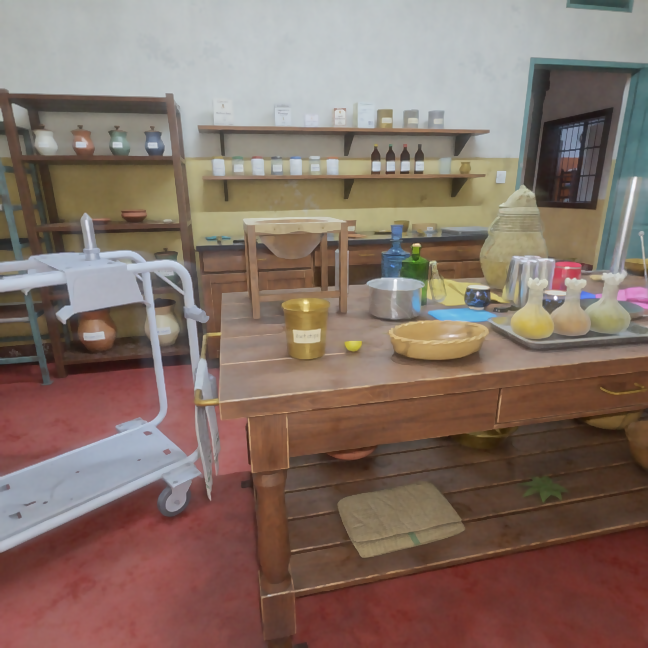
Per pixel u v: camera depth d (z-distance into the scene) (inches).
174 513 63.21
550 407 40.31
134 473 62.36
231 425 87.93
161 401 76.80
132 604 49.94
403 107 125.71
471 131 123.67
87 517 63.48
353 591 51.16
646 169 138.31
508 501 53.10
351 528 48.43
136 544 58.47
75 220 116.35
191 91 113.22
